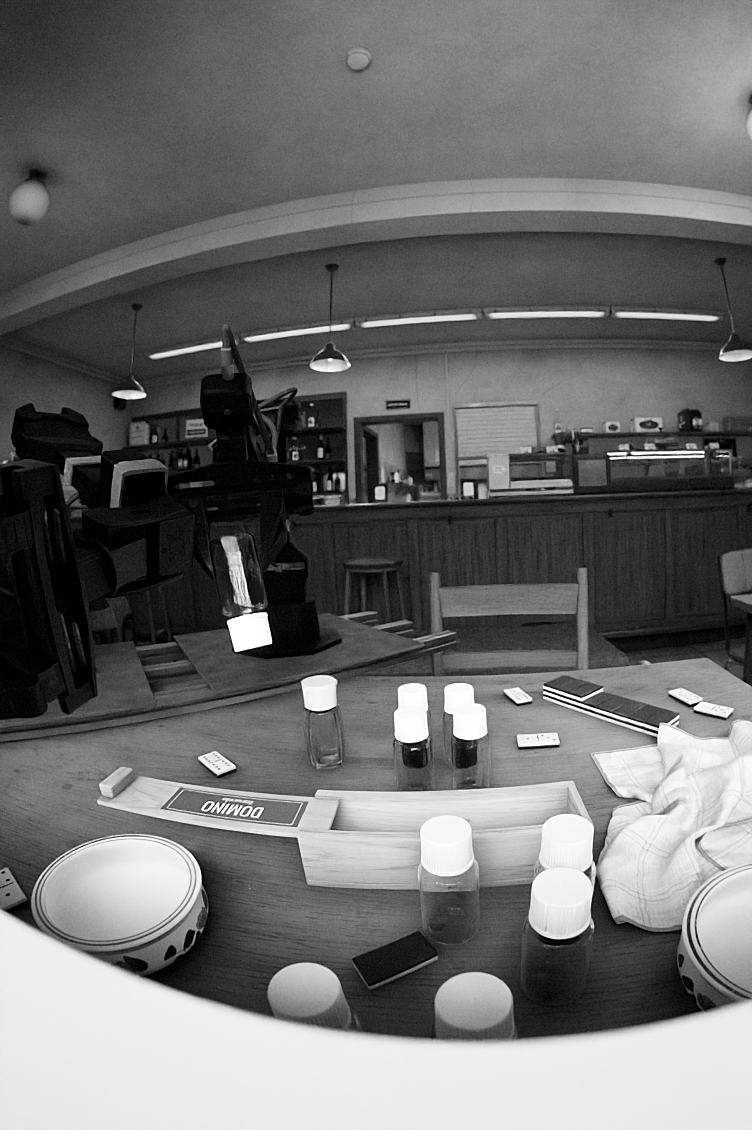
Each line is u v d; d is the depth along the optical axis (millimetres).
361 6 1184
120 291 2766
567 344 5274
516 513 3053
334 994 123
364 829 337
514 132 1991
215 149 1885
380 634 908
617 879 253
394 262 3387
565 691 604
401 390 5418
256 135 1849
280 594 834
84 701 227
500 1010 117
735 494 2947
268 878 281
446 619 3091
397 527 3112
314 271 3412
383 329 4796
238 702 631
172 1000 55
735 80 1418
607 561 3029
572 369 5301
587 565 3028
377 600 3119
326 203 2455
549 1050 51
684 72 1446
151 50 1160
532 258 3381
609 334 5062
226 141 1845
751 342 5021
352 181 2352
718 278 3495
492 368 5356
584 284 3818
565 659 1055
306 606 823
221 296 3613
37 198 1575
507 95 1726
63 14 829
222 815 297
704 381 5200
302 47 1352
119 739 474
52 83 1115
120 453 341
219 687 599
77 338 3845
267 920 237
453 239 3090
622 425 5265
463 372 5376
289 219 2468
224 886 264
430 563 3098
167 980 167
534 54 1463
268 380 5519
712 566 2982
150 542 304
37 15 781
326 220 2454
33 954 53
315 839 279
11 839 245
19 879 206
